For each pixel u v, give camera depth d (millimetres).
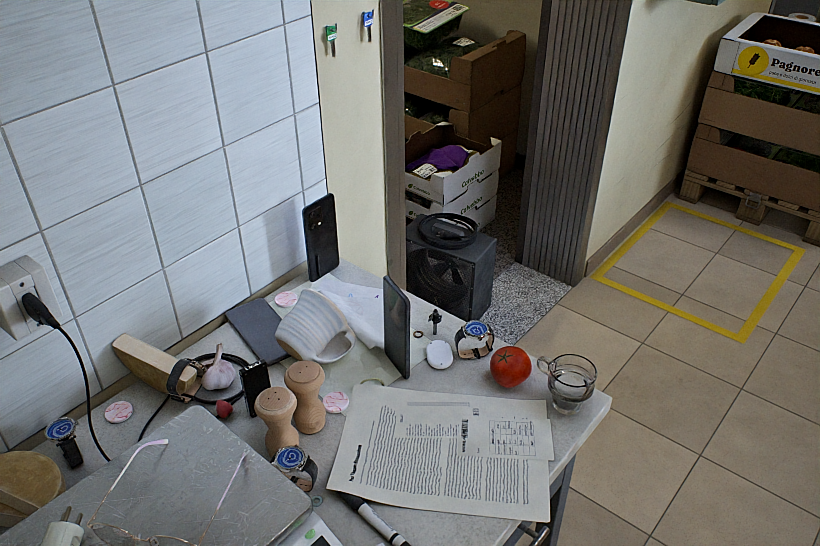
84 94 907
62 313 952
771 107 2712
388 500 951
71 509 829
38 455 957
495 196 2955
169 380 1050
